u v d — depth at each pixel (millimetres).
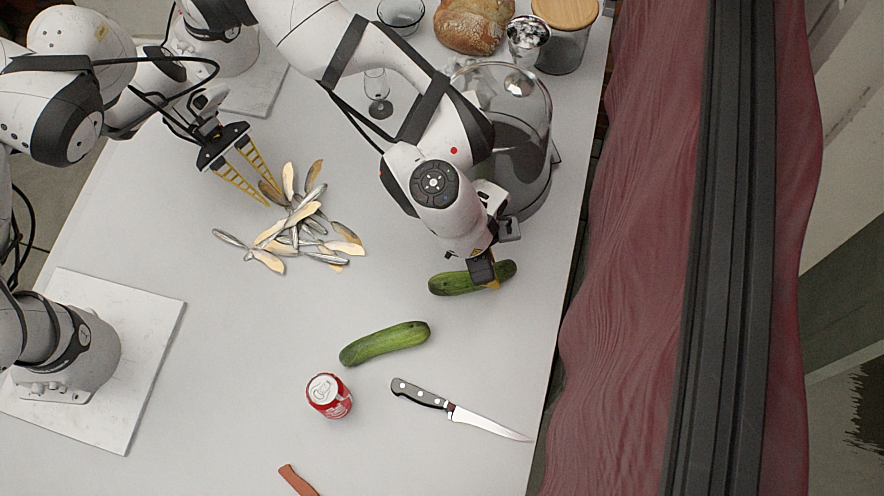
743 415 228
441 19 1347
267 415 1081
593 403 653
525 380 1101
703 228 268
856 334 1254
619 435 524
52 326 928
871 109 445
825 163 519
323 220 1230
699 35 560
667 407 399
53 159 665
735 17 306
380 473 1041
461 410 1074
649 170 686
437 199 820
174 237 1220
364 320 1148
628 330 649
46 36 682
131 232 1226
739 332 247
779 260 274
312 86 1361
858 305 1305
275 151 1295
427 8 1449
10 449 1054
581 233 2166
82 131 670
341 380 1105
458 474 1039
